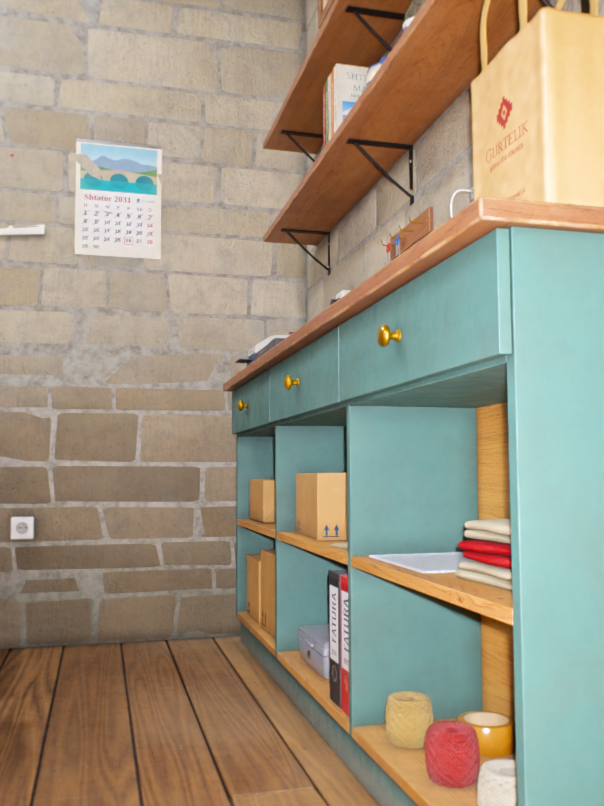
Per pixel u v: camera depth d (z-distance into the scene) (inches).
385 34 82.94
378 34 82.93
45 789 57.69
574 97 39.26
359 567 58.13
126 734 69.80
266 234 108.86
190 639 109.73
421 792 47.00
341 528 73.88
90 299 110.30
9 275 107.84
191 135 115.58
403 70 63.87
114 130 112.88
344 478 74.32
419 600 61.33
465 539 62.66
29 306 108.27
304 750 65.56
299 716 74.74
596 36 39.86
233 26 118.40
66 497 107.55
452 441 63.01
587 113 39.36
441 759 47.73
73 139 111.34
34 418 107.33
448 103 69.61
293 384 73.91
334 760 63.25
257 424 92.93
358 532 60.53
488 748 52.78
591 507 37.18
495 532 43.64
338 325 62.28
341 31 82.34
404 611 60.96
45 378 108.08
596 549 37.08
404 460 61.89
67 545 107.14
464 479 63.02
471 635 62.17
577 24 39.63
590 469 37.32
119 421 109.98
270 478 111.26
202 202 115.30
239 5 118.89
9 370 106.99
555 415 37.08
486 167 44.79
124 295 111.48
